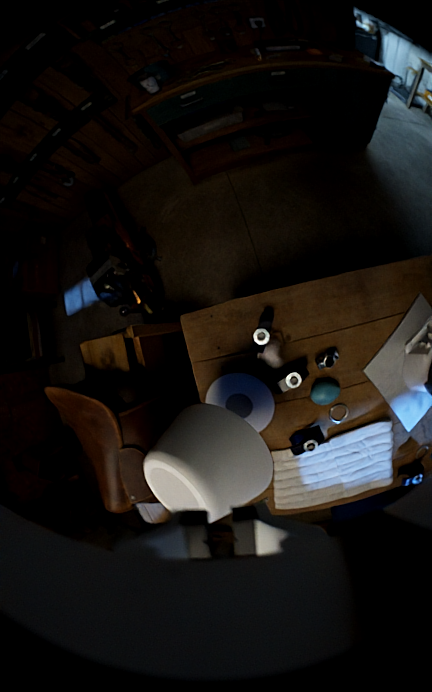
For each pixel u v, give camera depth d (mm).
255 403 525
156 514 578
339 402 471
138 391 566
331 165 1065
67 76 330
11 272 1559
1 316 1286
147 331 704
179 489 215
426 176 752
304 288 492
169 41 310
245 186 1283
